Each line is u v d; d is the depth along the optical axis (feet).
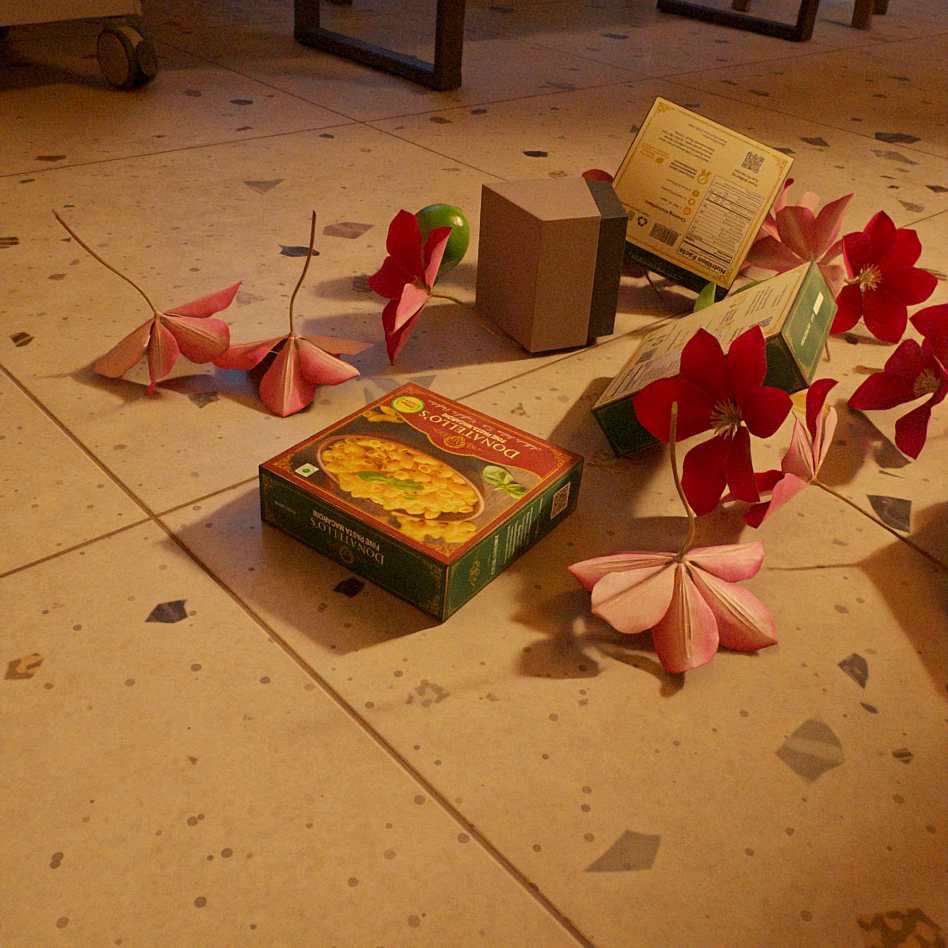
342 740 1.413
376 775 1.366
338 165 3.633
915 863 1.312
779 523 1.941
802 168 4.057
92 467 1.927
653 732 1.469
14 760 1.343
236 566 1.713
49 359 2.270
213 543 1.760
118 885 1.202
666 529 1.897
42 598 1.610
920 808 1.388
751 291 2.201
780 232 2.658
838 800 1.389
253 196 3.287
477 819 1.319
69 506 1.819
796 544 1.887
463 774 1.379
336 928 1.177
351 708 1.464
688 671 1.581
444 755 1.404
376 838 1.283
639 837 1.314
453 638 1.604
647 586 1.592
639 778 1.396
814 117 4.824
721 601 1.624
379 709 1.466
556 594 1.714
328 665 1.533
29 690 1.447
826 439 1.869
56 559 1.693
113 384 2.197
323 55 5.169
